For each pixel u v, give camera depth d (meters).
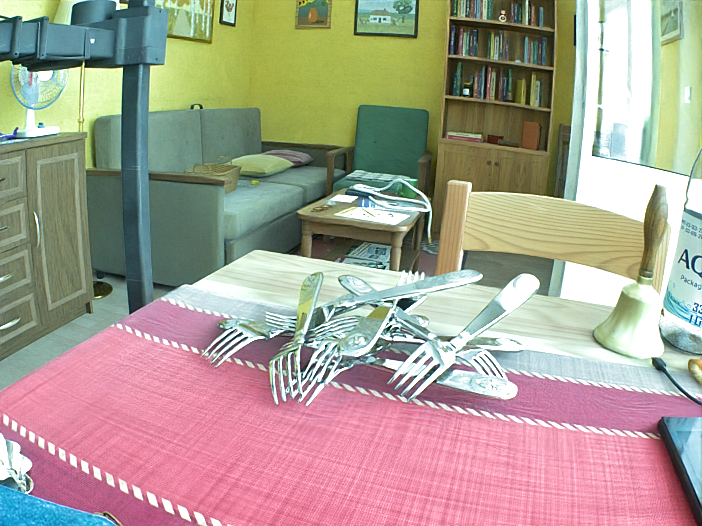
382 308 0.408
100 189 2.475
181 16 3.058
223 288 0.549
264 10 3.963
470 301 0.553
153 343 0.415
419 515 0.249
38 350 1.838
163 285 2.628
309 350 0.425
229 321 0.436
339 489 0.268
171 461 0.277
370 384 0.378
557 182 3.520
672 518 0.222
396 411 0.345
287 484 0.269
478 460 0.294
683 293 0.424
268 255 0.670
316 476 0.277
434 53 3.678
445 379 0.350
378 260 2.618
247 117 3.841
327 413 0.339
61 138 1.828
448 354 0.363
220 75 3.731
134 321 0.446
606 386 0.377
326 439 0.311
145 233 0.853
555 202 0.658
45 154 1.772
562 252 0.663
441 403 0.356
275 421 0.326
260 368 0.391
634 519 0.228
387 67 3.818
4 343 1.676
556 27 3.091
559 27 3.315
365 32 3.767
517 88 3.434
